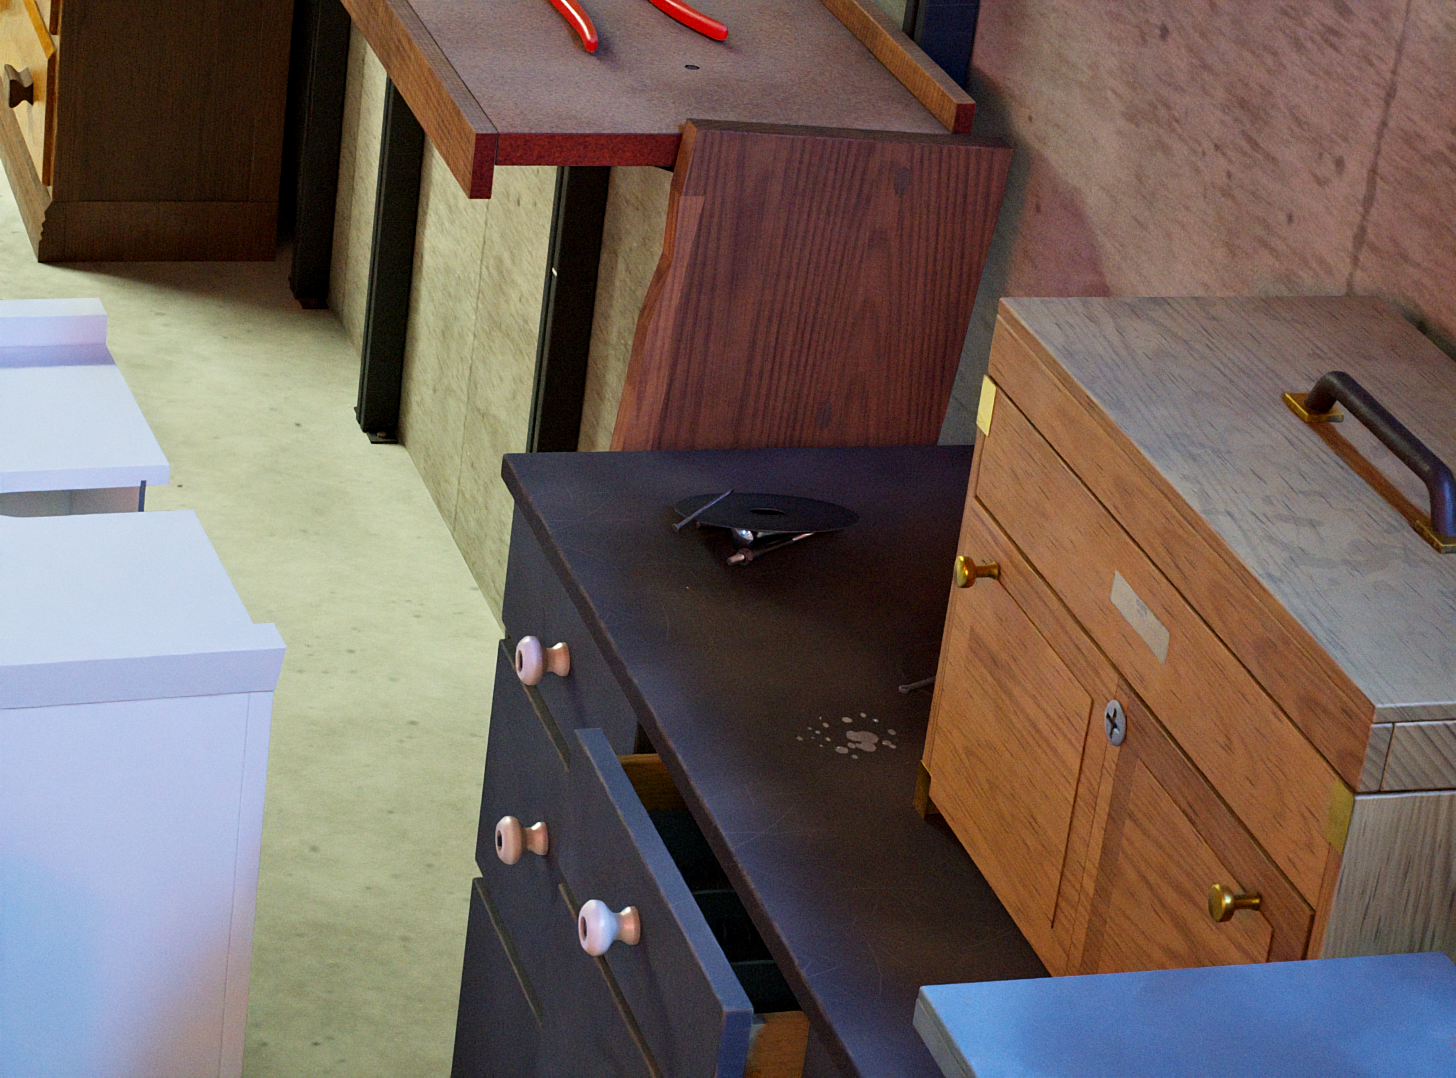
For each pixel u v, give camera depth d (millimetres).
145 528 2845
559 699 2427
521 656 2404
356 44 4610
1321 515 1805
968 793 2069
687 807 2266
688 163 2520
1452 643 1692
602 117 2548
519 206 3905
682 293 2557
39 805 2652
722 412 2603
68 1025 2743
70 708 2627
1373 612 1712
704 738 2196
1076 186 2548
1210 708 1781
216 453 4326
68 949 2714
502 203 3969
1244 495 1815
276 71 4769
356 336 4638
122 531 2836
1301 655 1691
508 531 3969
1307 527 1790
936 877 2080
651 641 2301
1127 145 2468
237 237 4854
